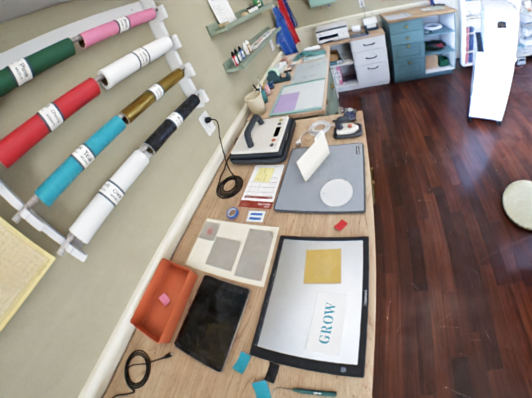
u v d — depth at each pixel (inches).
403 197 53.21
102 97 20.51
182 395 7.23
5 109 9.65
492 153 50.41
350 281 15.62
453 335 19.21
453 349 17.03
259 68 65.67
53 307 7.71
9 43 10.17
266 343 11.72
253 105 48.90
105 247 15.64
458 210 42.27
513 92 65.61
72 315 8.73
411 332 23.30
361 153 30.19
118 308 13.24
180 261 21.80
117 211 18.84
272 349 11.13
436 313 24.50
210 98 41.35
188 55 37.02
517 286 19.97
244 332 13.09
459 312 22.41
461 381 11.91
